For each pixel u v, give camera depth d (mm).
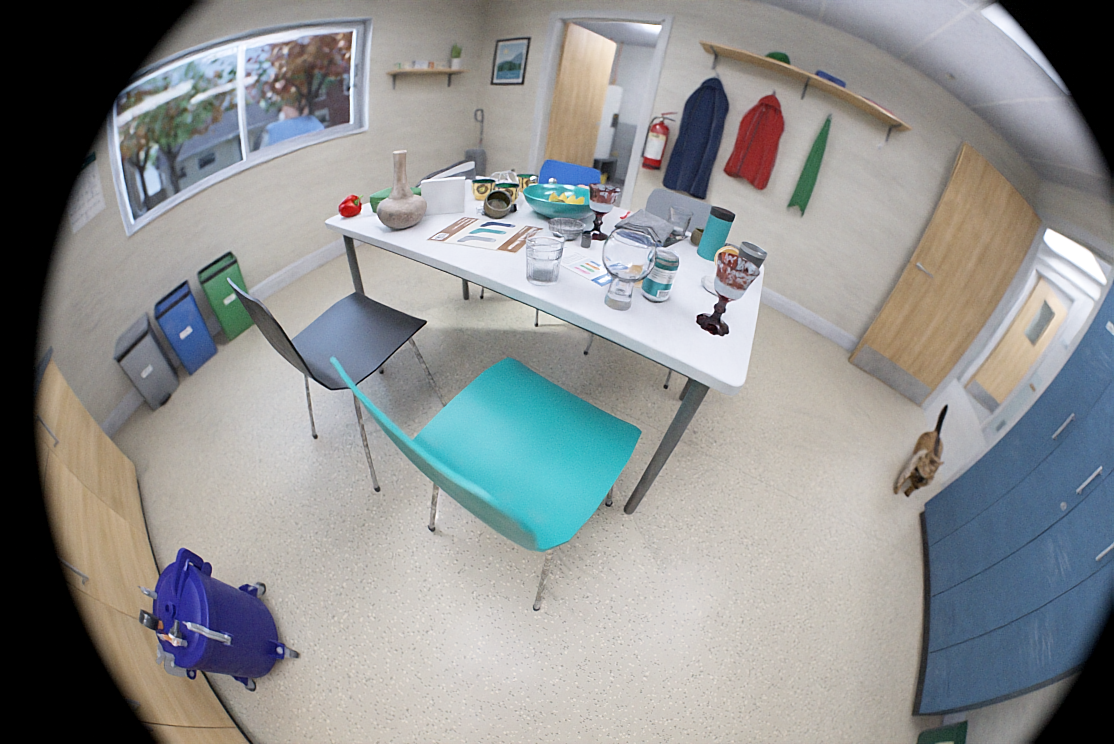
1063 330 958
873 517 1268
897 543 1165
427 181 865
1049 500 397
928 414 2045
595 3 1435
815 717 633
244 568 651
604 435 825
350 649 640
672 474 1311
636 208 2607
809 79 1199
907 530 1222
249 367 1236
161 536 500
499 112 2442
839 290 2173
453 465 703
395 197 775
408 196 797
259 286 1569
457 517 1044
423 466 461
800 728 611
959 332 1542
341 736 422
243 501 809
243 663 344
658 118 1939
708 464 1371
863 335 2255
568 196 1108
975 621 522
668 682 764
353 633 680
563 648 813
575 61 2103
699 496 1258
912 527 1236
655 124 1946
